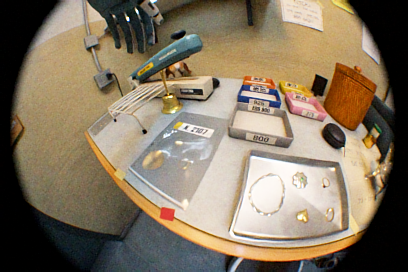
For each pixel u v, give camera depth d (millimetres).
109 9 56
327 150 139
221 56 485
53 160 173
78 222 203
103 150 234
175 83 346
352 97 108
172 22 418
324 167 114
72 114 280
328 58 213
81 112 328
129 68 536
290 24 226
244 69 484
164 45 542
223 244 83
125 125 315
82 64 259
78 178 306
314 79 298
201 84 310
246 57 437
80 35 169
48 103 140
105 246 359
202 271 340
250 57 429
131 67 547
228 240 87
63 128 238
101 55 338
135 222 673
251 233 85
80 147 337
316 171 117
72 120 284
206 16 353
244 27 336
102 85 383
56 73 142
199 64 563
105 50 345
